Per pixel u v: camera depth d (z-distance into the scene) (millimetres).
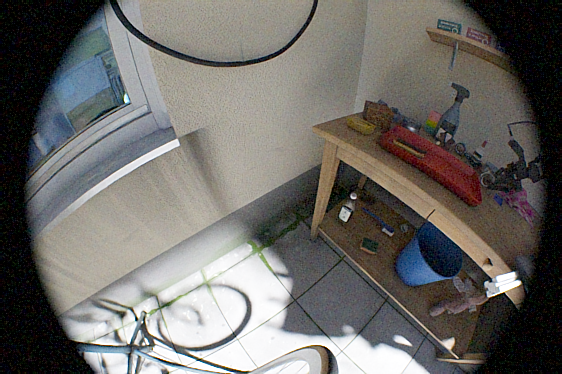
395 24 418
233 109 490
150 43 198
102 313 451
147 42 192
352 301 748
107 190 326
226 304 753
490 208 228
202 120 444
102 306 441
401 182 329
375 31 516
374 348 538
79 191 248
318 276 872
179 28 229
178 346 535
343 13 430
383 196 1056
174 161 457
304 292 809
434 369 335
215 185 629
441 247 564
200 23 251
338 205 993
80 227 280
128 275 520
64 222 224
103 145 314
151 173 419
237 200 765
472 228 202
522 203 200
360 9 443
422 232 620
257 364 526
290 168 882
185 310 697
